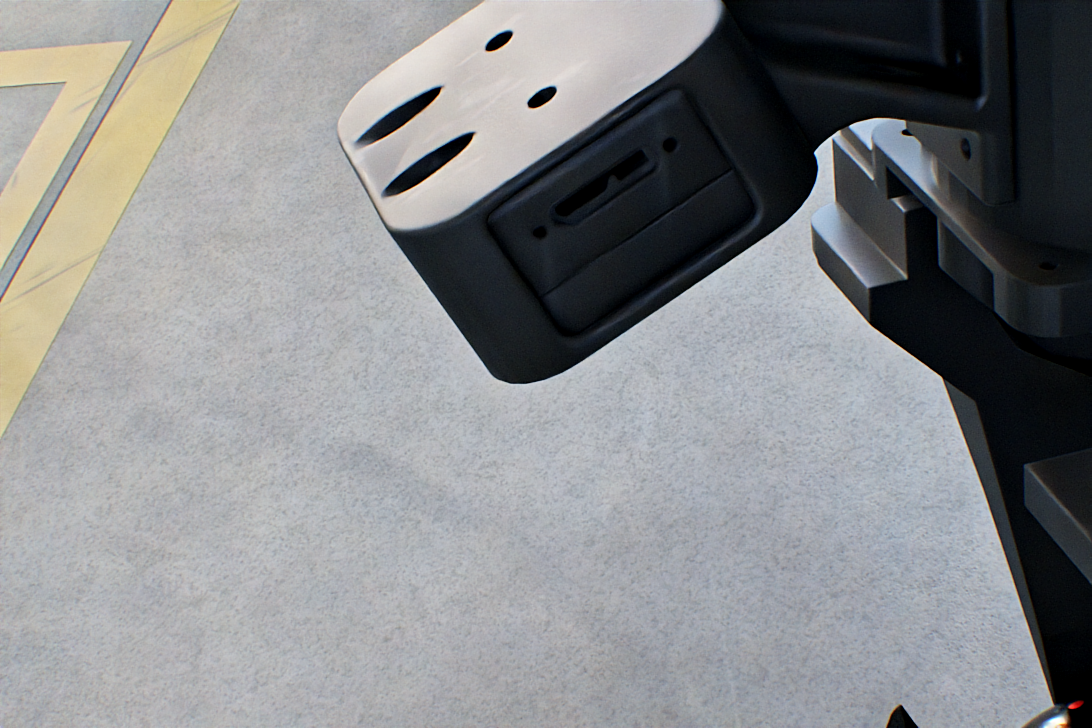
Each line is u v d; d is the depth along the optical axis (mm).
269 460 2049
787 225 2019
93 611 2006
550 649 1822
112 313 2240
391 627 1888
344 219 2213
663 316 2001
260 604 1949
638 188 315
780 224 319
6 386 2226
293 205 2250
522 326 317
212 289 2213
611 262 318
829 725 1696
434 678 1841
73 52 2532
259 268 2210
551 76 322
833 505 1818
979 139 334
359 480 1999
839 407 1876
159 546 2028
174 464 2085
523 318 316
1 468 2157
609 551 1863
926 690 1687
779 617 1770
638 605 1821
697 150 315
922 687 1689
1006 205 340
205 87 2413
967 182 342
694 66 308
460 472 1967
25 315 2282
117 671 1955
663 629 1798
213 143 2351
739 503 1850
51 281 2301
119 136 2410
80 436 2148
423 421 2017
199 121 2381
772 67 321
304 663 1894
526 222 313
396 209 317
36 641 2006
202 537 2018
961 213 348
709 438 1901
